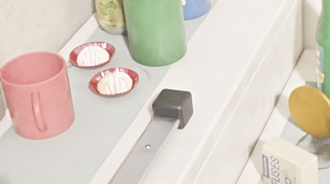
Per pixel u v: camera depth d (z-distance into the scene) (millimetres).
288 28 1389
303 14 1469
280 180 1173
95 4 1399
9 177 1057
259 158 1253
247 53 1237
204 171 1091
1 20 1157
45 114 1096
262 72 1280
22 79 1148
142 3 1181
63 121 1115
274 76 1344
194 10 1327
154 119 1095
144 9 1185
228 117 1156
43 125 1068
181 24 1221
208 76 1198
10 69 1128
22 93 1078
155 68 1228
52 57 1133
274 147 1167
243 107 1213
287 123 1313
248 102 1232
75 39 1325
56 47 1299
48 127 1106
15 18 1188
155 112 1098
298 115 1279
